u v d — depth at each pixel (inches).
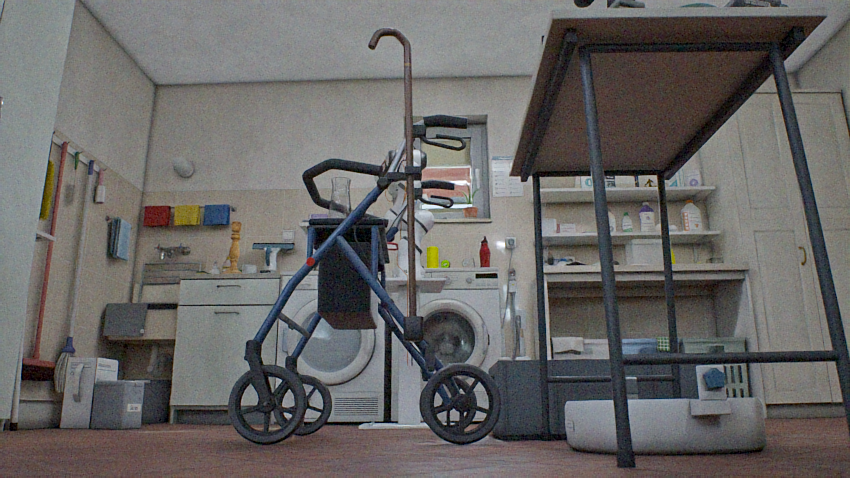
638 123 60.08
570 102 55.89
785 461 37.62
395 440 69.12
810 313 140.51
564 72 48.70
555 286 159.59
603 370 69.65
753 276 143.13
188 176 172.83
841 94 154.79
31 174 91.94
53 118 97.43
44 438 69.87
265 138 175.35
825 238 144.89
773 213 146.80
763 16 43.34
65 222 135.89
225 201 170.91
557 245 164.77
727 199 153.46
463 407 61.11
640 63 49.46
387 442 65.25
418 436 78.28
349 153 173.35
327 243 66.54
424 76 177.83
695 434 44.34
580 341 140.65
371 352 134.70
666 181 168.34
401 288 120.21
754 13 43.38
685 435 44.39
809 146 150.87
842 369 37.65
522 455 46.48
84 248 143.22
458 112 175.46
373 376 134.27
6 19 86.31
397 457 45.62
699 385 43.76
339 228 67.03
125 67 163.00
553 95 52.33
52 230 128.85
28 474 32.70
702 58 48.69
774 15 43.30
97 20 149.25
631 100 55.52
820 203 147.23
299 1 144.11
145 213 167.13
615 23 44.23
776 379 137.33
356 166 69.44
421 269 121.28
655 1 144.50
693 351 140.46
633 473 33.07
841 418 123.86
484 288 137.28
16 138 88.58
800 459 38.63
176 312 148.82
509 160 171.11
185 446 58.20
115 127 157.80
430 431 94.12
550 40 46.34
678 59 48.85
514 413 68.79
